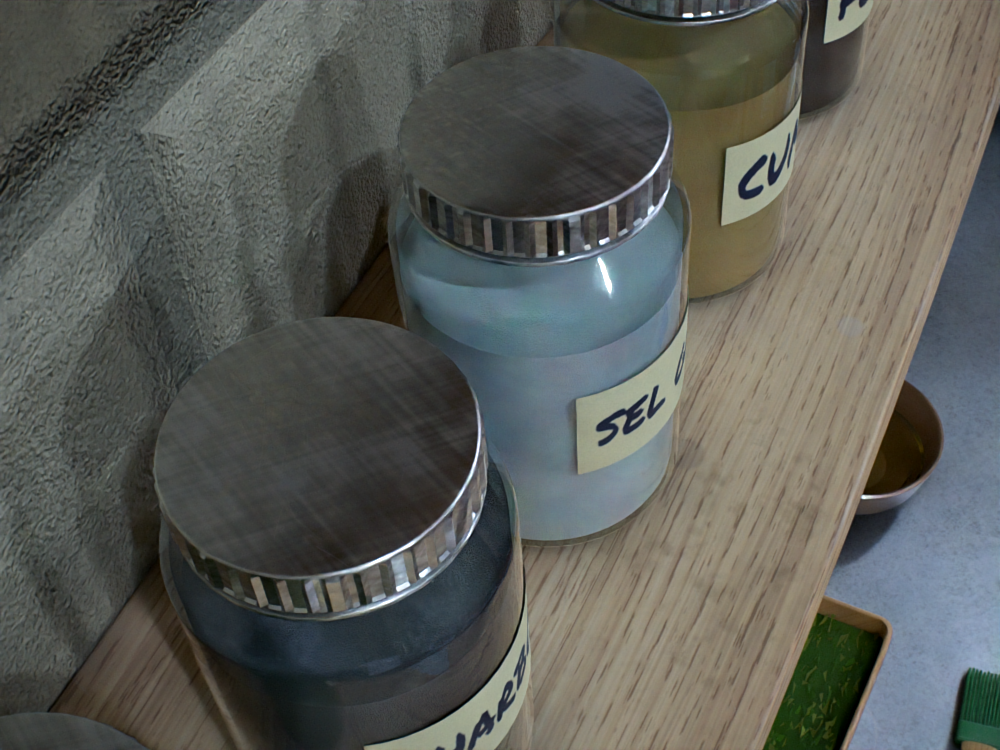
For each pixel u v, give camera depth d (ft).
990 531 3.467
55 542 1.438
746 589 1.566
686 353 1.802
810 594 1.557
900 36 2.232
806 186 2.001
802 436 1.705
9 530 1.357
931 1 2.295
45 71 1.210
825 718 3.076
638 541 1.617
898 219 1.948
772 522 1.624
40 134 1.231
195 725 1.485
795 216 1.960
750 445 1.700
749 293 1.867
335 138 1.746
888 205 1.967
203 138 1.477
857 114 2.103
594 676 1.505
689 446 1.704
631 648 1.525
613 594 1.572
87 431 1.437
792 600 1.553
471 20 2.009
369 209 1.893
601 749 1.447
